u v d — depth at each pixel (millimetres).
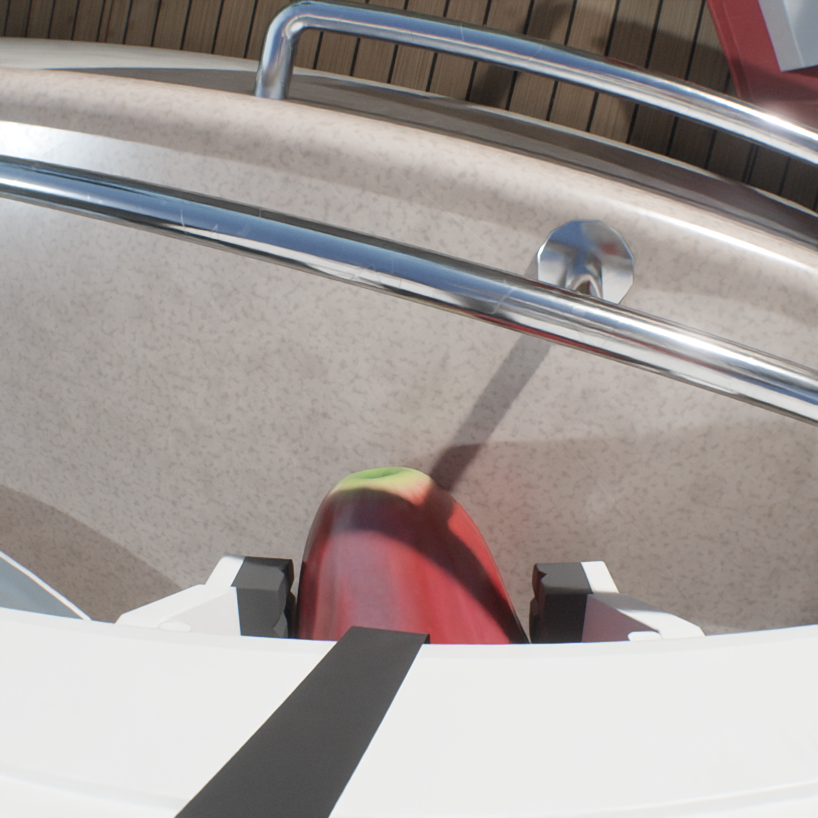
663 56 887
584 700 90
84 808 70
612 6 879
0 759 72
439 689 93
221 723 85
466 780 76
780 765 72
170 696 89
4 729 78
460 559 138
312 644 105
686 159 930
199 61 640
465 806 72
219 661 98
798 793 69
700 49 869
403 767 78
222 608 137
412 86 988
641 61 897
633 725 84
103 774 73
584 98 936
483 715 88
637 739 81
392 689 85
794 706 83
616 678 94
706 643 101
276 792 58
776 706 83
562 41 915
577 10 893
